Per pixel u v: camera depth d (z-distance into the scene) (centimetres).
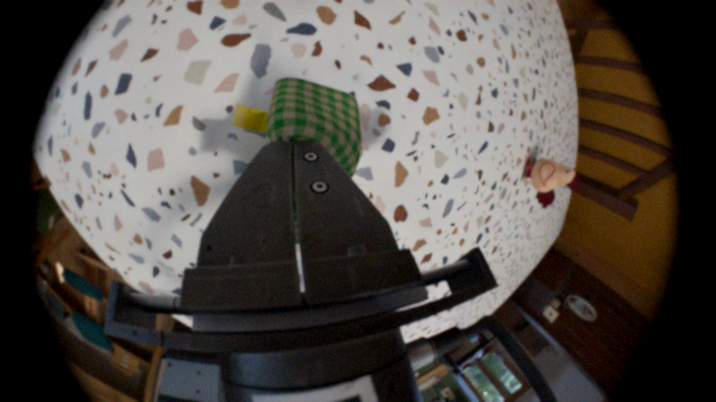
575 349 69.5
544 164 24.0
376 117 17.0
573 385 95.5
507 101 21.0
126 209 11.7
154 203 12.9
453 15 13.7
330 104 13.1
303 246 6.2
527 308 125.9
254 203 6.9
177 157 12.5
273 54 11.9
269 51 11.6
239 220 6.3
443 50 15.6
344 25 12.3
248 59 11.4
